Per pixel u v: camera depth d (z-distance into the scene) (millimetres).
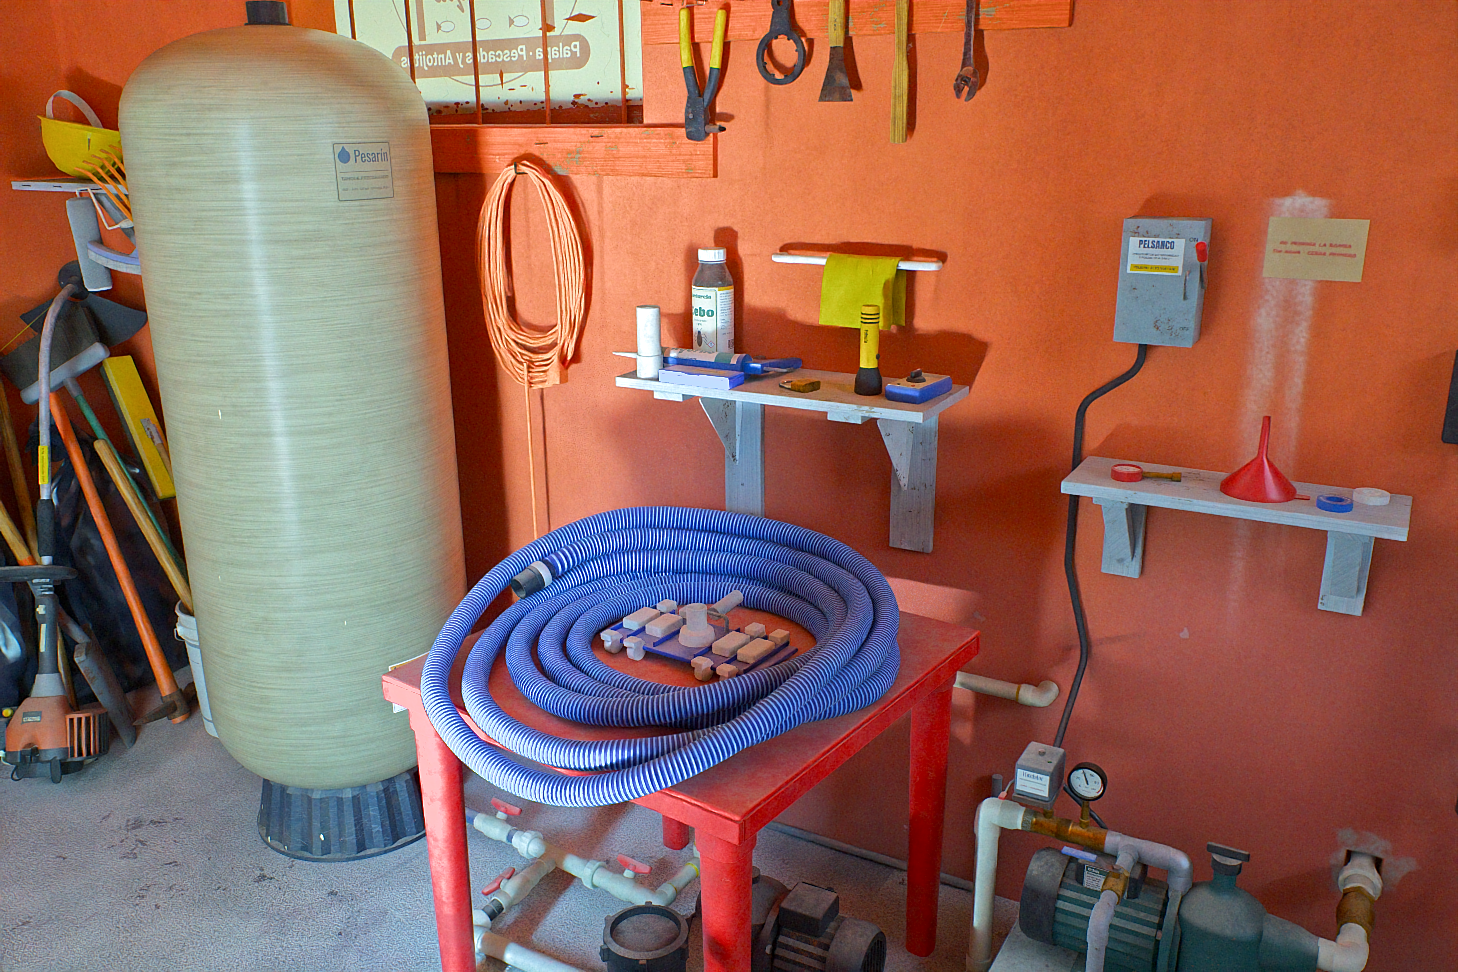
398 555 2609
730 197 2530
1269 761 2284
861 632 1997
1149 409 2220
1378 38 1892
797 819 2888
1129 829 2465
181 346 2418
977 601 2498
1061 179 2187
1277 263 2047
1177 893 2100
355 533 2536
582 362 2840
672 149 2546
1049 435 2327
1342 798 2235
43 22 3432
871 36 2290
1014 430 2359
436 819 2196
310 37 2371
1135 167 2120
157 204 2338
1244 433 2148
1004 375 2339
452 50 2950
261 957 2496
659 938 2242
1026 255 2256
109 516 3453
